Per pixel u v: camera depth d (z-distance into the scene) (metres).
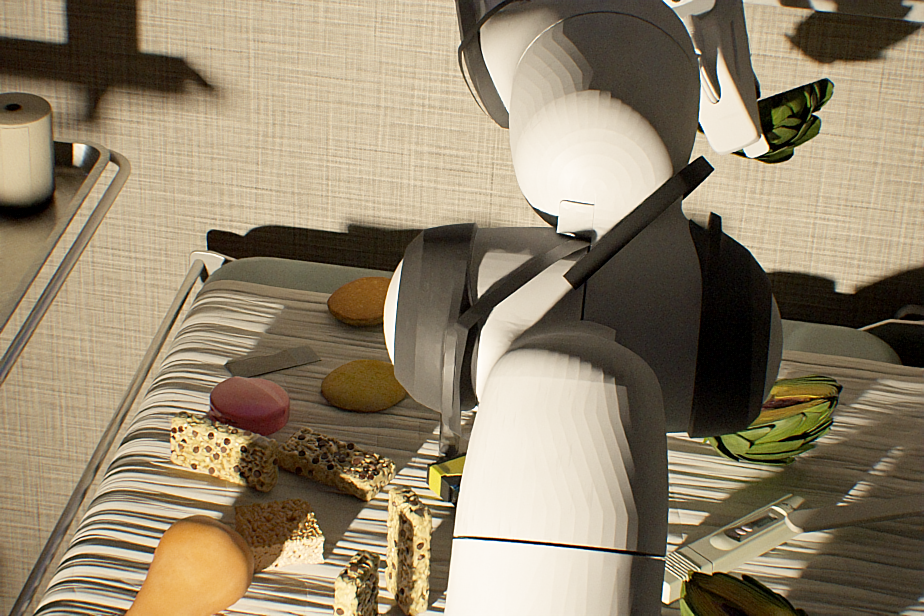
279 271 2.081
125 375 2.278
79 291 2.239
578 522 1.193
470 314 1.276
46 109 1.874
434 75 2.074
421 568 1.653
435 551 1.741
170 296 2.227
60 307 2.251
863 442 1.890
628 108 1.308
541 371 1.216
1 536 2.397
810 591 1.722
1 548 2.405
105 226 2.200
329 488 1.802
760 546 1.748
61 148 1.946
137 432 1.857
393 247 2.165
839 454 1.874
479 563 1.207
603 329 1.281
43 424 2.321
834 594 1.720
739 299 1.296
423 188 2.130
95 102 2.138
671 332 1.288
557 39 1.366
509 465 1.207
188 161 2.153
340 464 1.800
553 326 1.281
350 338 1.986
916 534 1.791
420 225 2.149
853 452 1.877
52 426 2.321
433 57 2.066
